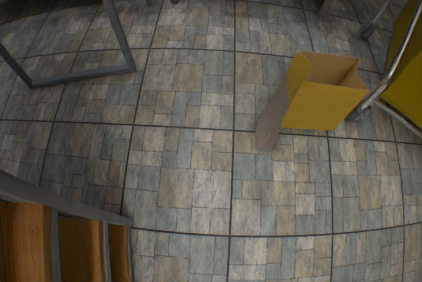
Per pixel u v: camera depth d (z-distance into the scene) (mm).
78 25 1033
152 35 999
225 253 713
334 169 812
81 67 939
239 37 1002
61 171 784
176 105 881
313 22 1062
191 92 901
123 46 788
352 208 763
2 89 905
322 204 769
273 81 928
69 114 862
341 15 1103
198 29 1014
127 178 786
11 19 1094
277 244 724
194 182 788
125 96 891
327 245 720
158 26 1019
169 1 1083
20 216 279
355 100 669
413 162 825
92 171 789
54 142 821
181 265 696
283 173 804
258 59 963
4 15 1120
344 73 744
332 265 695
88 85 907
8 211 280
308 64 649
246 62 955
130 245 680
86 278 444
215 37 998
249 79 927
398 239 717
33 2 1139
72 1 1110
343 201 772
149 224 737
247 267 698
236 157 820
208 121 862
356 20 1100
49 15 1076
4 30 1061
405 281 653
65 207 353
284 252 714
